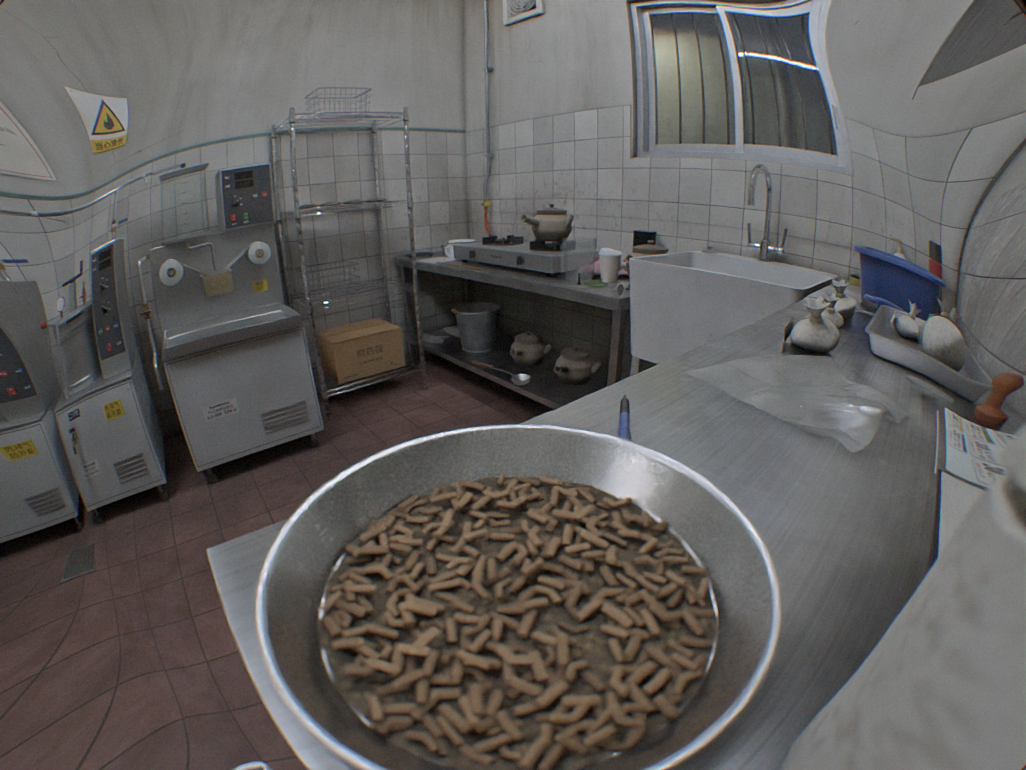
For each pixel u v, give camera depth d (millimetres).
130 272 1697
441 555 258
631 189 1927
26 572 954
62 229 1223
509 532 277
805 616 201
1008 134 716
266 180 1691
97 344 1255
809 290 1069
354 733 141
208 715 709
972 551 58
